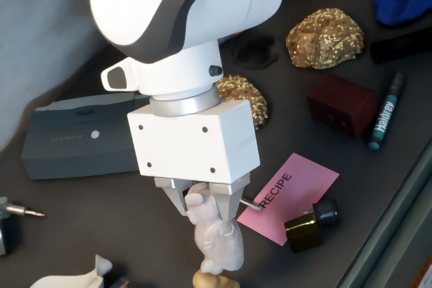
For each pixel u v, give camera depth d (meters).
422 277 0.974
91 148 1.006
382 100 0.974
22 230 1.000
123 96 1.047
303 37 1.046
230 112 0.675
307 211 0.870
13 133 1.158
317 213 0.850
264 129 0.999
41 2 1.116
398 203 0.872
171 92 0.670
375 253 0.856
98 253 0.938
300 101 1.014
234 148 0.682
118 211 0.975
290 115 1.002
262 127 1.002
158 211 0.956
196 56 0.665
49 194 1.031
